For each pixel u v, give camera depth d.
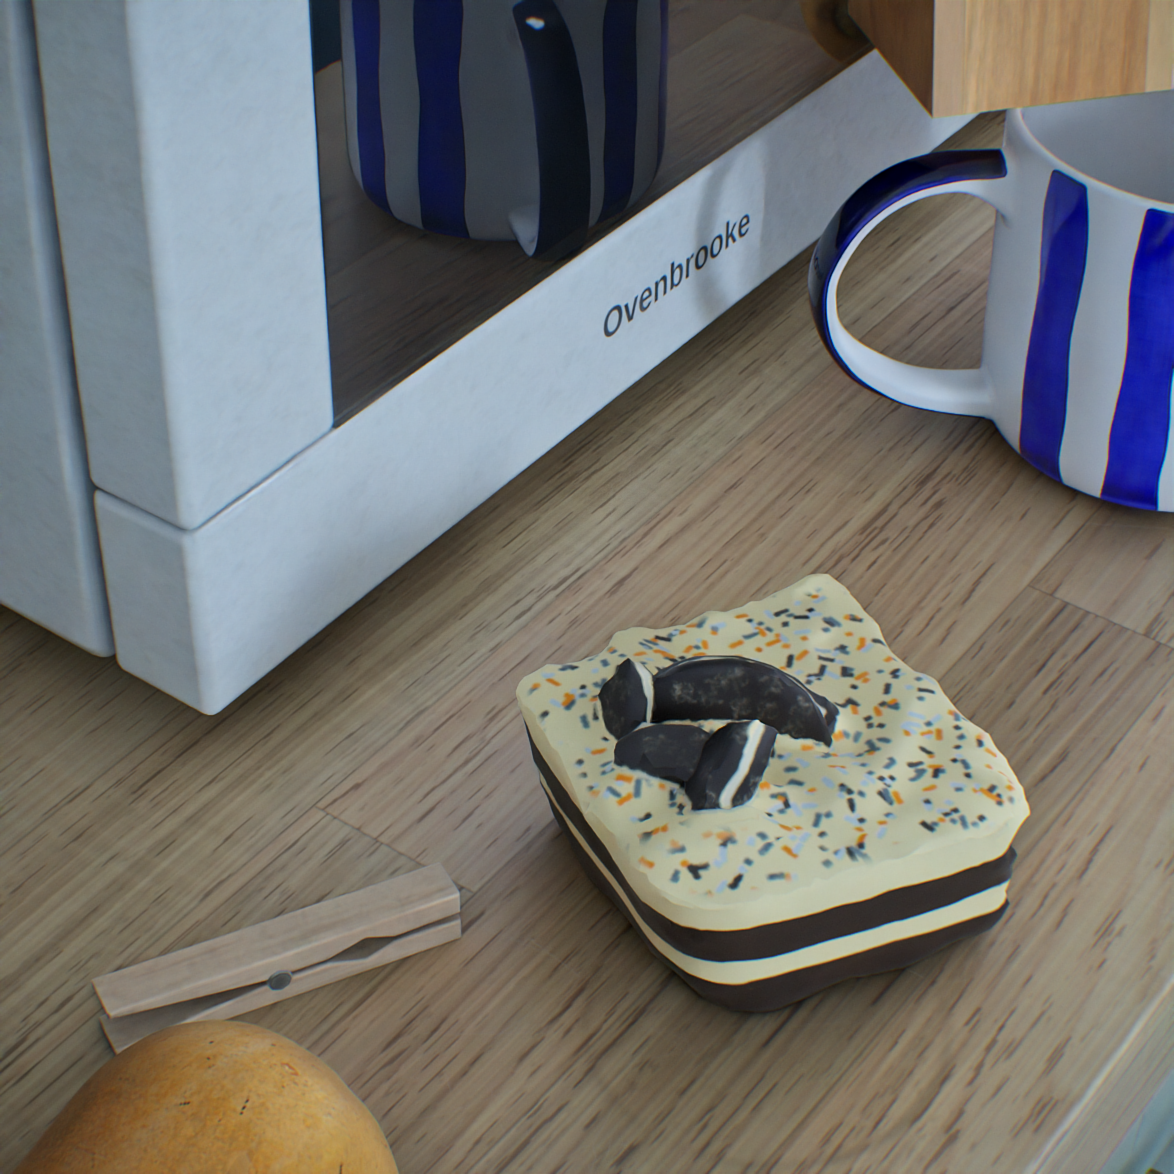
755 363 0.647
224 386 0.480
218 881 0.504
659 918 0.459
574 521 0.596
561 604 0.572
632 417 0.629
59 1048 0.469
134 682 0.551
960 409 0.611
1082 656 0.558
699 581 0.579
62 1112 0.399
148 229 0.447
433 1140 0.453
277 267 0.479
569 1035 0.473
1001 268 0.591
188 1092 0.387
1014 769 0.530
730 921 0.449
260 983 0.475
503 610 0.571
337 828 0.516
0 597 0.547
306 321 0.493
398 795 0.524
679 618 0.568
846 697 0.487
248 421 0.490
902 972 0.485
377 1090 0.462
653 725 0.471
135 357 0.469
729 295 0.636
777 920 0.452
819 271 0.585
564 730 0.479
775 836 0.454
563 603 0.572
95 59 0.431
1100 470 0.589
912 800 0.462
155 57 0.427
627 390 0.638
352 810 0.520
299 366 0.497
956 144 0.739
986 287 0.677
